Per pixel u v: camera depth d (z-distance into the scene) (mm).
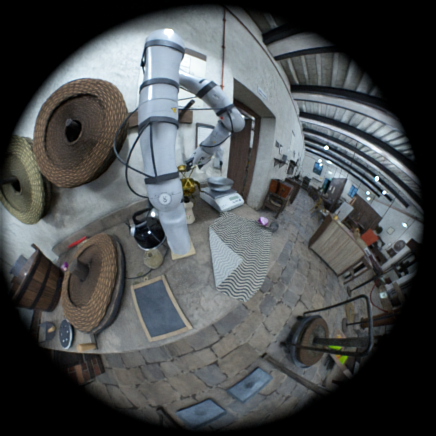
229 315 622
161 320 162
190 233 504
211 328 505
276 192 1853
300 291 642
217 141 279
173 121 108
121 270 243
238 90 373
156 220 427
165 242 445
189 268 352
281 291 741
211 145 299
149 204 464
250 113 867
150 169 150
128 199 525
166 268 339
